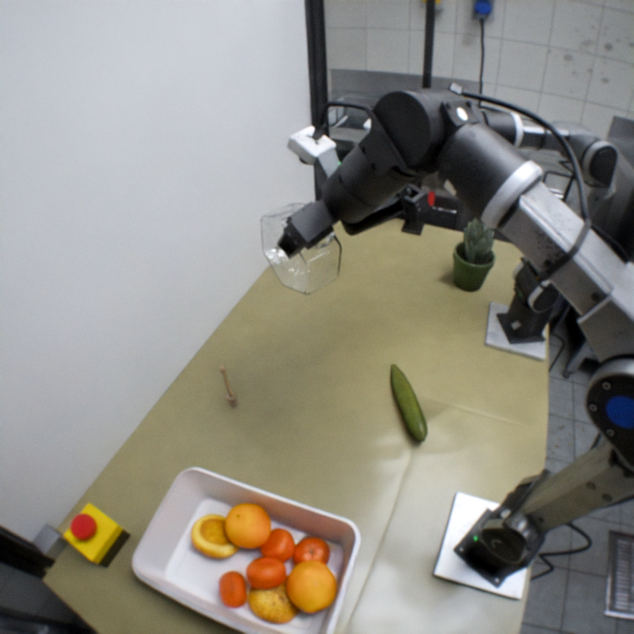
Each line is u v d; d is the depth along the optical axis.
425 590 0.436
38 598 0.760
